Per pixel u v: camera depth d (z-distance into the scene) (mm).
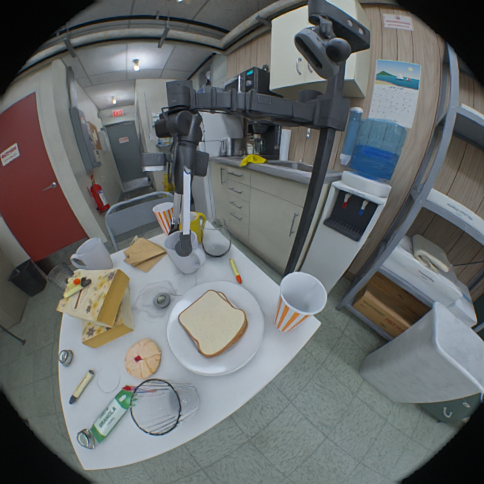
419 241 528
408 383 311
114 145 2801
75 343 176
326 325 894
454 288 321
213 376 190
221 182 1304
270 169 793
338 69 159
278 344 236
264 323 270
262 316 263
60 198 890
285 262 1084
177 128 202
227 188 1341
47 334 550
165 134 226
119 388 144
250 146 1236
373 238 915
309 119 315
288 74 620
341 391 543
